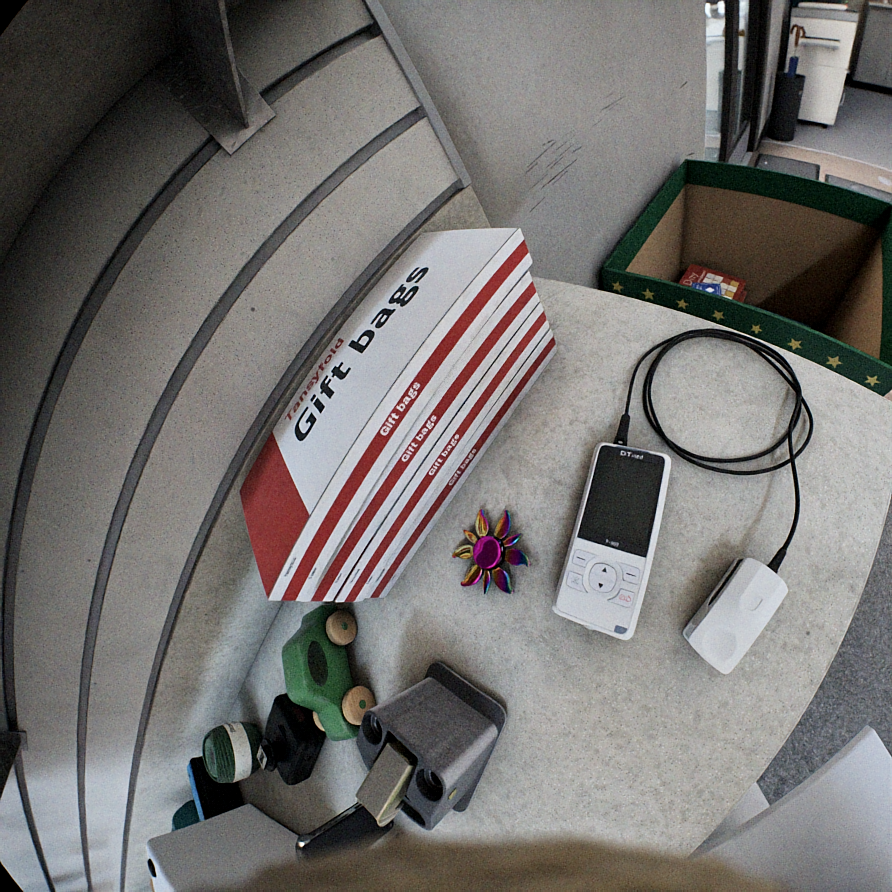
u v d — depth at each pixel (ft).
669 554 0.582
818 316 2.164
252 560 0.813
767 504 0.532
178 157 0.284
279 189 0.473
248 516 0.590
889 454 0.432
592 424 0.770
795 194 1.513
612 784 0.430
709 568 0.539
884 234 1.123
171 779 0.630
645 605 0.562
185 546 0.607
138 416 0.426
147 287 0.354
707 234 2.395
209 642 0.739
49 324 0.211
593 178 1.329
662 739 0.439
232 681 0.863
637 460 0.593
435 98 0.628
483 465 0.853
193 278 0.425
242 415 0.645
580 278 1.695
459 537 0.794
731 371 0.669
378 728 0.459
